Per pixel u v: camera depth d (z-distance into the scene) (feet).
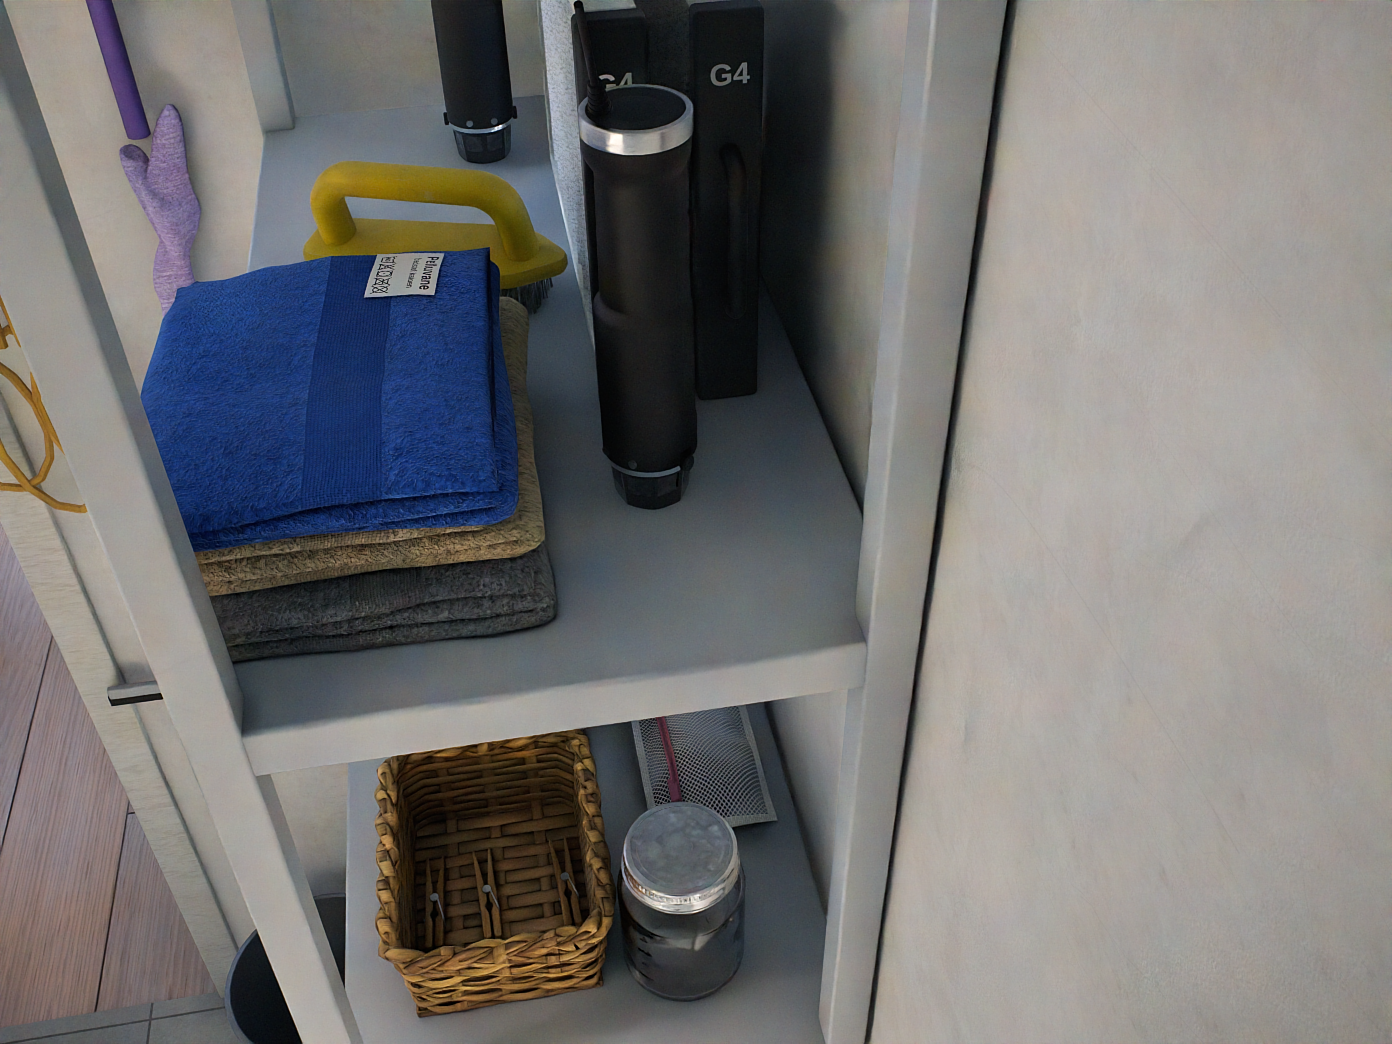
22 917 6.419
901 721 2.182
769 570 2.184
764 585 2.158
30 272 1.434
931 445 1.812
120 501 1.642
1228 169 1.078
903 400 1.753
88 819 6.836
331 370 2.049
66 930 6.363
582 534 2.256
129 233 3.725
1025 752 1.710
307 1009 2.416
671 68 2.506
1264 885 1.166
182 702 1.876
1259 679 1.131
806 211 2.490
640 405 2.133
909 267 1.624
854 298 2.238
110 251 3.749
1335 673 1.022
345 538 1.951
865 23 1.983
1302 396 1.018
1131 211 1.248
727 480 2.354
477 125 3.172
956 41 1.448
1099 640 1.441
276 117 3.389
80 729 7.277
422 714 1.983
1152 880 1.388
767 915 3.095
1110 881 1.495
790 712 3.311
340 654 2.061
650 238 1.957
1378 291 0.915
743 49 2.098
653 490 2.261
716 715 3.388
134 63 3.437
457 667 2.037
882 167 1.991
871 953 2.631
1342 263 0.950
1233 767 1.193
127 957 6.252
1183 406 1.198
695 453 2.266
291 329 2.120
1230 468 1.133
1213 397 1.146
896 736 2.205
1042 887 1.712
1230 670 1.176
